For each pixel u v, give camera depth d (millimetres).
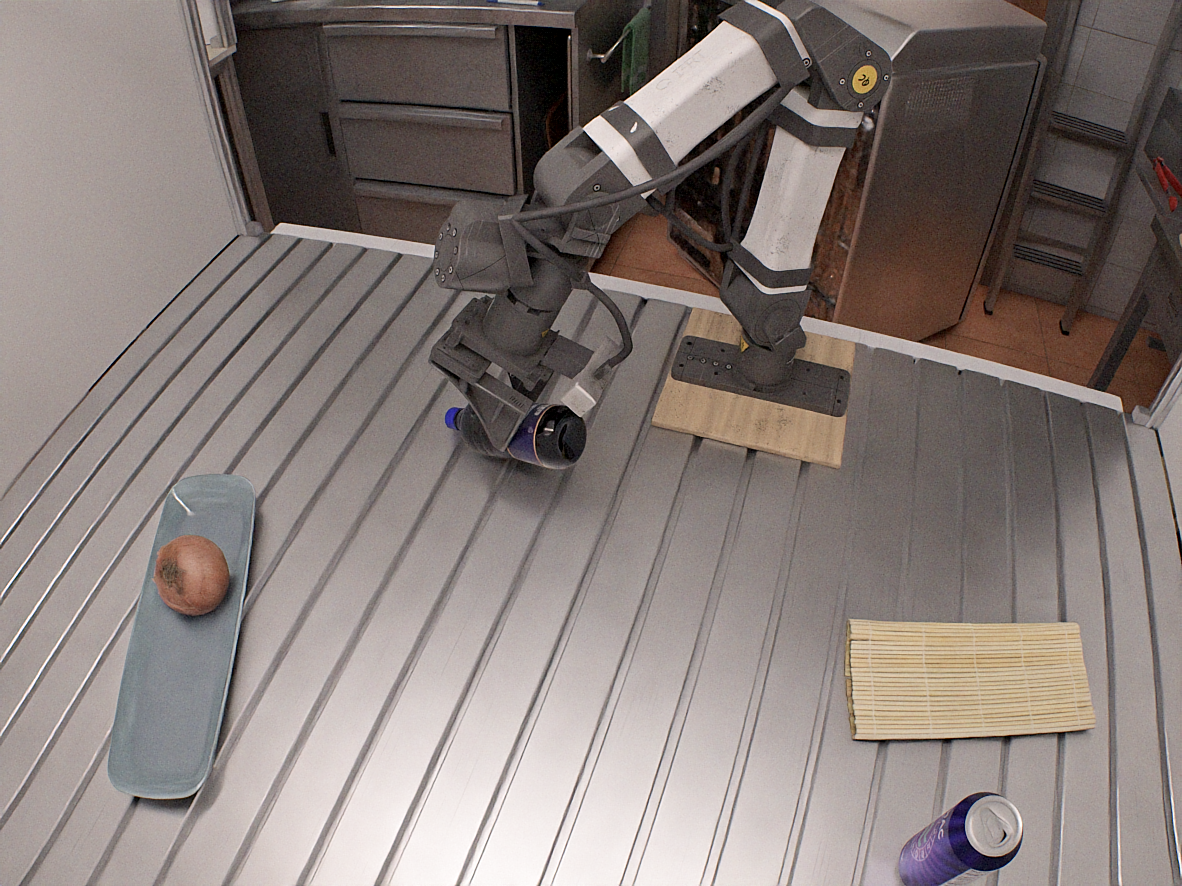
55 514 765
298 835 551
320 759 598
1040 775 566
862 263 1740
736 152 704
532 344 700
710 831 560
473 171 1931
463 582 719
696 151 2117
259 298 1018
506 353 699
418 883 530
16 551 728
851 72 578
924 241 1807
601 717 635
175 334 982
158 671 640
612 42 1874
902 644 657
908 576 716
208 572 654
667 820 567
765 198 709
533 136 1928
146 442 840
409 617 694
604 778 592
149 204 929
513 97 1766
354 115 1872
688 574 724
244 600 701
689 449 828
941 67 1449
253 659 659
